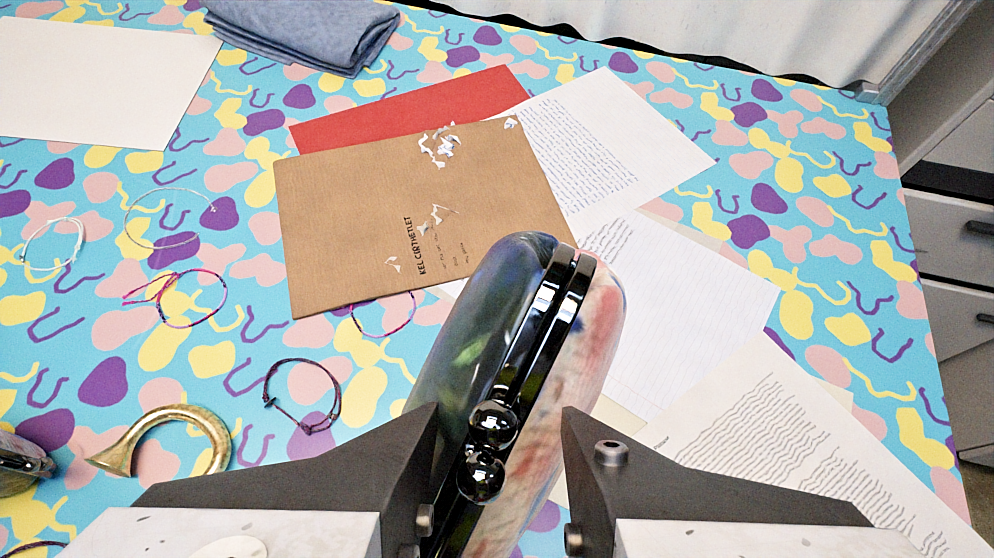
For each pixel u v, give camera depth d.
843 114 0.660
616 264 0.525
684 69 0.693
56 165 0.563
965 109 0.736
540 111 0.637
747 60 0.698
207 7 0.643
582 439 0.102
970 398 1.223
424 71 0.669
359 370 0.459
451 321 0.149
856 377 0.476
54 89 0.618
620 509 0.073
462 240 0.529
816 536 0.066
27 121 0.590
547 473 0.134
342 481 0.079
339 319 0.484
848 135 0.640
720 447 0.435
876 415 0.459
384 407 0.443
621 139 0.620
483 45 0.701
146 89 0.625
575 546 0.093
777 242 0.552
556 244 0.176
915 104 0.838
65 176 0.556
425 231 0.532
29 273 0.495
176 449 0.419
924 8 0.607
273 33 0.631
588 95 0.658
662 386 0.460
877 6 0.601
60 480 0.404
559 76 0.675
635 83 0.674
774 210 0.574
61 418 0.428
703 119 0.645
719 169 0.602
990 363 1.194
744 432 0.443
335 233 0.527
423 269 0.509
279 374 0.454
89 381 0.444
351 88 0.646
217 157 0.579
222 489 0.076
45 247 0.510
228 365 0.456
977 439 1.181
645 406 0.450
